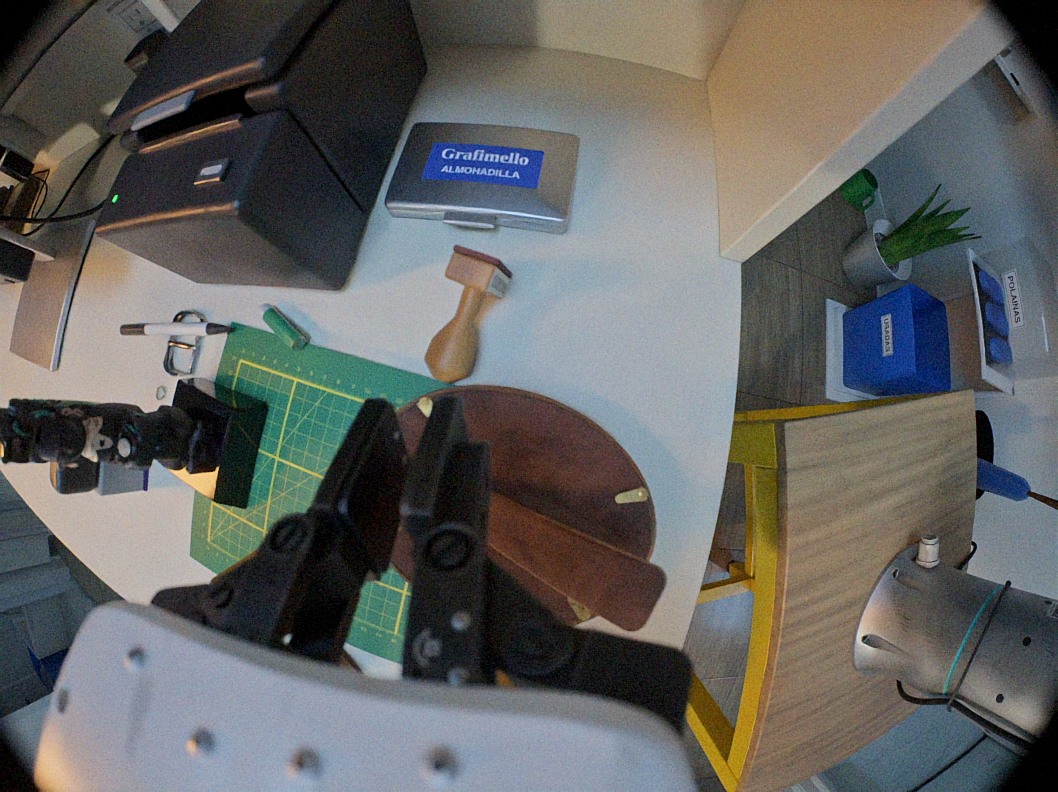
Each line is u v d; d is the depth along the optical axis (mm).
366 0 116
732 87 175
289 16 85
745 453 321
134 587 195
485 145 198
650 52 208
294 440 200
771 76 128
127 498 201
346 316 208
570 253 209
